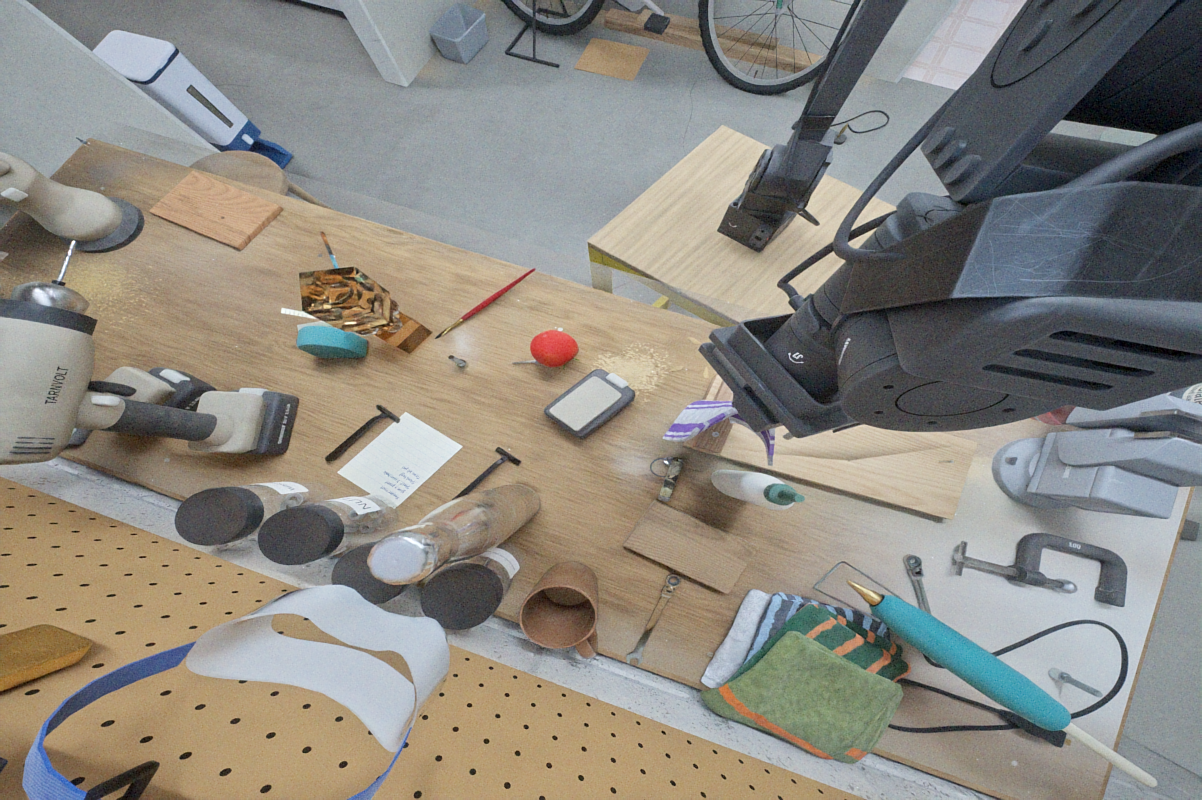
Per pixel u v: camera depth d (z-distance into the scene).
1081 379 0.084
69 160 0.568
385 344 0.510
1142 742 0.798
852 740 0.366
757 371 0.207
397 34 1.535
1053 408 0.105
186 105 1.271
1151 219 0.064
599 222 1.551
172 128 1.117
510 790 0.229
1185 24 0.066
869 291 0.115
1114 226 0.064
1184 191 0.063
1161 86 0.076
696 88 1.669
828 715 0.368
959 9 1.735
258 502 0.374
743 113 1.643
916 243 0.093
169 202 0.543
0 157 0.437
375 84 1.687
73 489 0.435
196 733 0.203
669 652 0.438
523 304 0.520
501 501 0.329
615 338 0.509
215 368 0.506
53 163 0.966
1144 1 0.063
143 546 0.345
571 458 0.480
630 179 1.587
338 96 1.677
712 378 0.498
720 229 0.632
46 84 0.901
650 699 0.397
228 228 0.535
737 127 1.630
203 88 1.289
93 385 0.321
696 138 1.622
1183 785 0.648
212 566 0.349
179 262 0.535
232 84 1.693
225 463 0.483
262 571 0.395
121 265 0.535
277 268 0.533
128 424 0.337
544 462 0.480
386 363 0.506
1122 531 0.457
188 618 0.279
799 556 0.457
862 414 0.129
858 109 1.642
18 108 0.885
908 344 0.097
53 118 0.933
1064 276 0.069
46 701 0.195
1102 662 0.431
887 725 0.383
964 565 0.453
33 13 0.843
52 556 0.297
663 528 0.446
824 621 0.391
